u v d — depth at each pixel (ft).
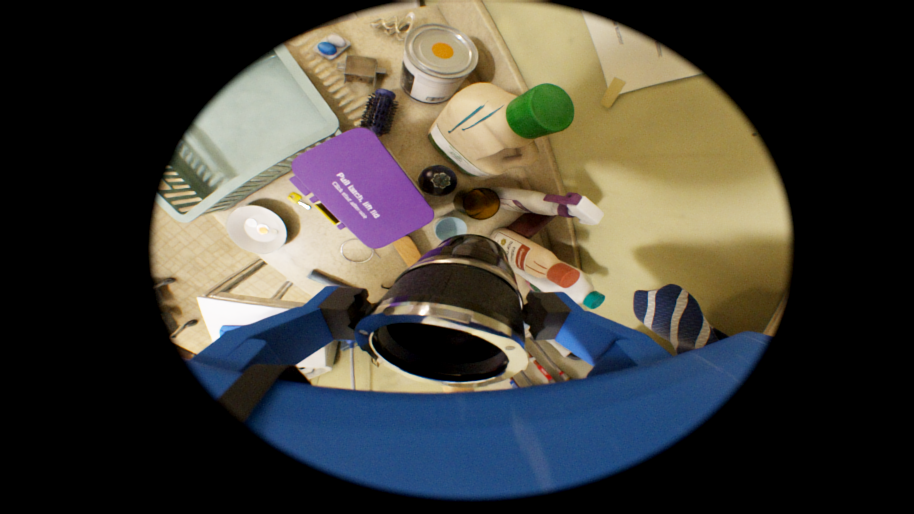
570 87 0.718
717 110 0.370
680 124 0.494
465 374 0.211
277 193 0.948
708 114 0.399
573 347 0.197
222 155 0.724
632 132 0.667
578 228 1.479
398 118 1.013
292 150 0.673
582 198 0.747
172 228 2.330
